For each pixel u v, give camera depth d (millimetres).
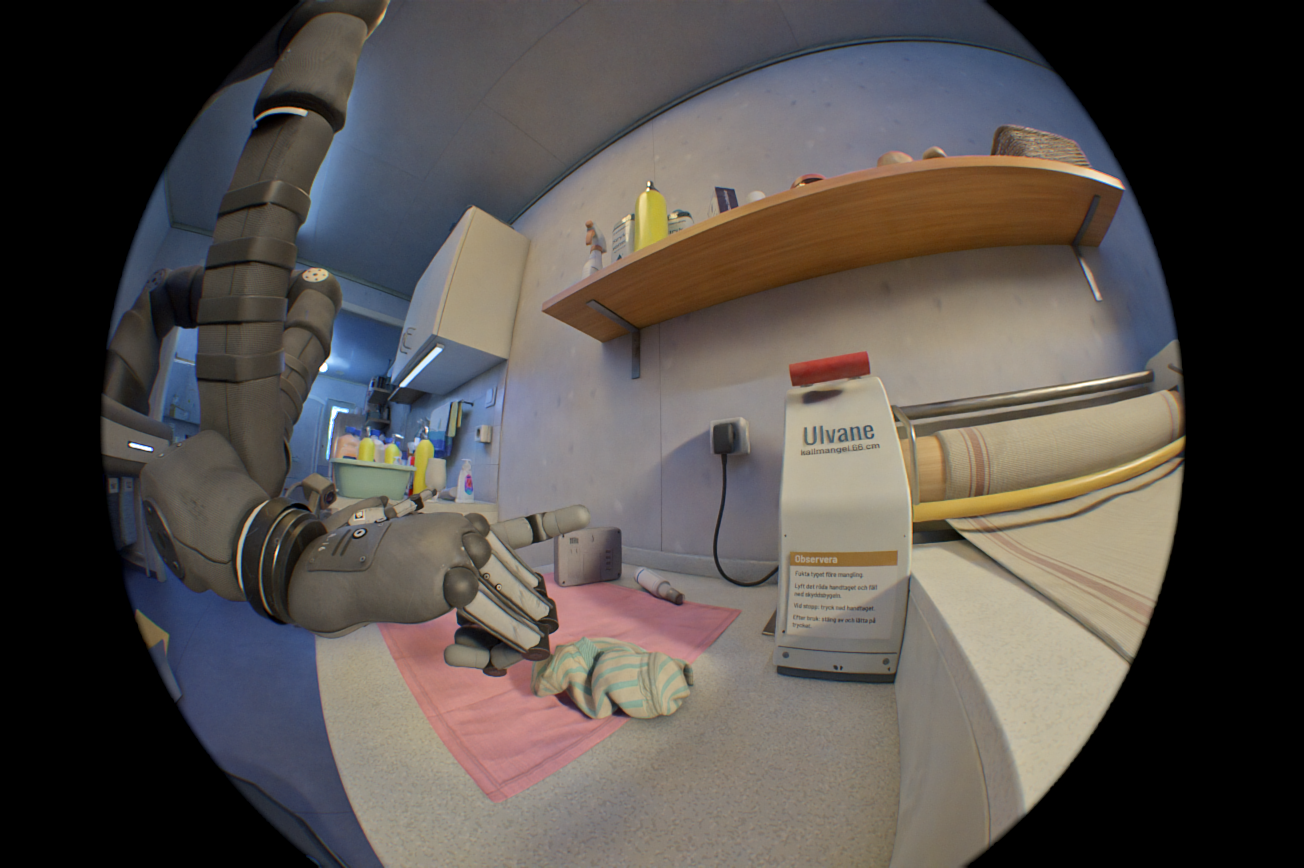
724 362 628
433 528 117
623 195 937
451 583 99
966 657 60
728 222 418
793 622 218
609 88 825
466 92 721
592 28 547
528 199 1405
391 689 148
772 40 542
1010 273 281
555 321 1019
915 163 241
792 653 211
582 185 1130
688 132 811
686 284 588
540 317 1086
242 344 80
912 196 286
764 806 81
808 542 226
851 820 51
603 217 978
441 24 362
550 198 1290
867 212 345
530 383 1045
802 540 229
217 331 66
